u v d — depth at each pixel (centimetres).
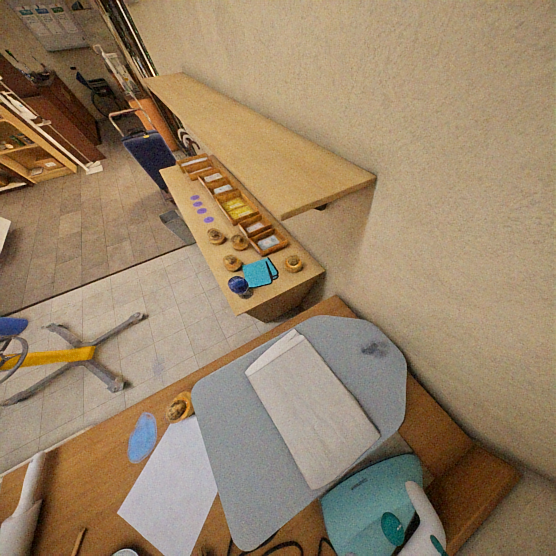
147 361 126.7
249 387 40.5
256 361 42.7
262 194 25.3
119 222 212.2
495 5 12.3
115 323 143.4
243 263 65.3
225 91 52.8
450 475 37.1
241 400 39.3
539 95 12.7
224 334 134.3
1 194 260.5
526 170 15.0
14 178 270.0
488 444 38.9
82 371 125.2
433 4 14.4
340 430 34.5
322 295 81.3
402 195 25.0
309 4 21.8
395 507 30.5
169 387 49.1
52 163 264.7
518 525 27.9
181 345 131.5
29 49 305.8
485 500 31.3
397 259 32.1
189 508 37.1
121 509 37.4
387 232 30.7
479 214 19.1
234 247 67.0
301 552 33.2
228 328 136.6
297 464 32.4
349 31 19.9
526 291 19.3
